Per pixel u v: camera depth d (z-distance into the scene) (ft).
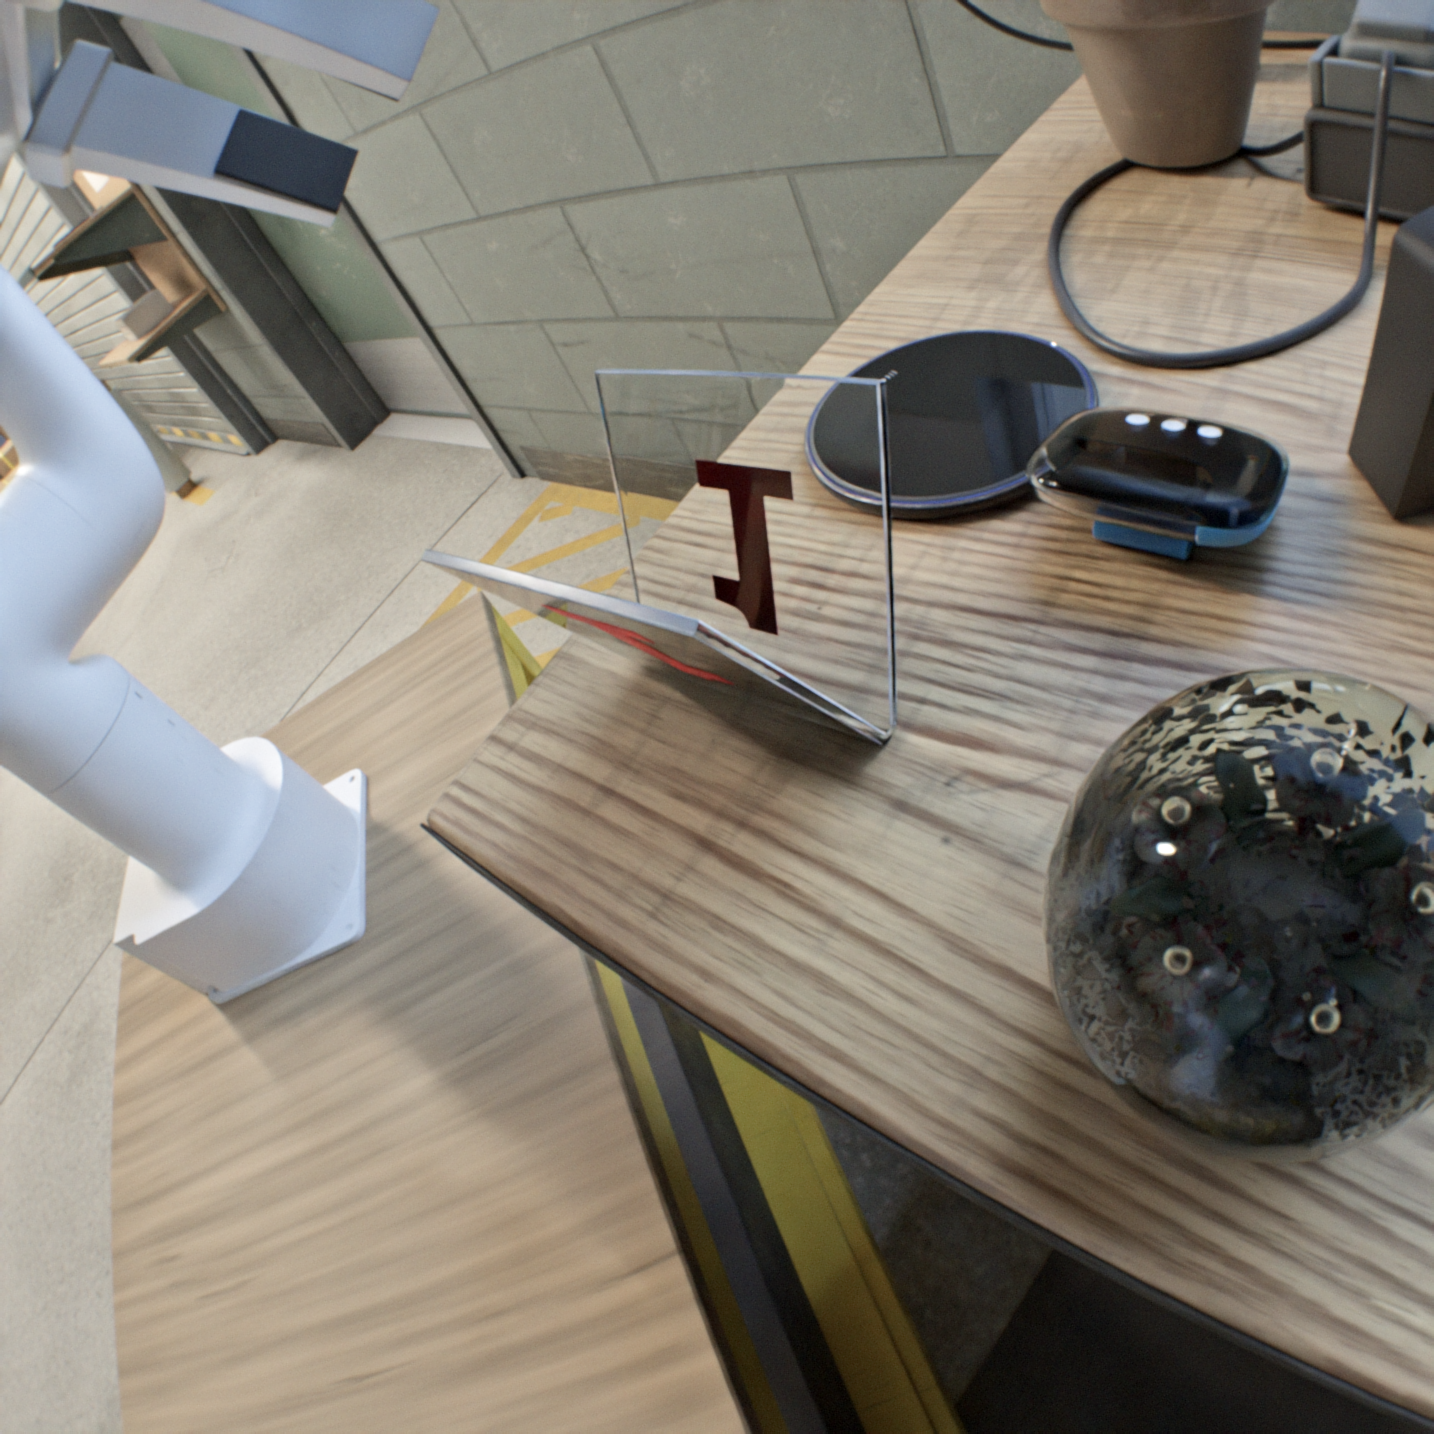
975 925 0.582
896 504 0.827
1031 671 0.685
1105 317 0.927
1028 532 0.774
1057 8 0.936
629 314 4.010
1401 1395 0.310
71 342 11.310
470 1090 1.257
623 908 0.699
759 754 0.740
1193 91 0.939
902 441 0.878
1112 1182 0.450
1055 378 0.852
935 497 0.810
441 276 4.636
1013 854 0.601
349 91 3.622
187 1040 1.540
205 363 8.327
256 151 0.540
